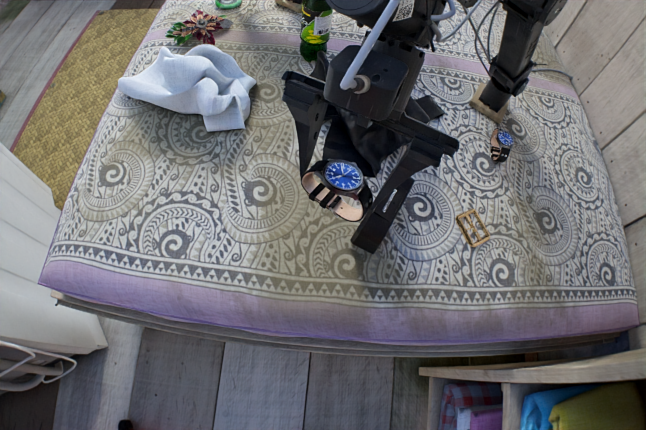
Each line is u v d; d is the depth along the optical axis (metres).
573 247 0.558
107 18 1.653
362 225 0.491
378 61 0.222
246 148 0.633
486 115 0.701
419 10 0.224
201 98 0.599
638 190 0.592
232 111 0.637
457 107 0.715
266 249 0.543
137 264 0.523
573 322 0.498
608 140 0.706
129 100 0.686
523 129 0.697
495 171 0.637
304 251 0.546
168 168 0.609
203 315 0.511
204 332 0.588
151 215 0.562
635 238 0.585
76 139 1.260
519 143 0.677
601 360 0.385
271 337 0.584
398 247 0.554
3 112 1.327
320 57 0.661
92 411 0.804
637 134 0.603
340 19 0.844
